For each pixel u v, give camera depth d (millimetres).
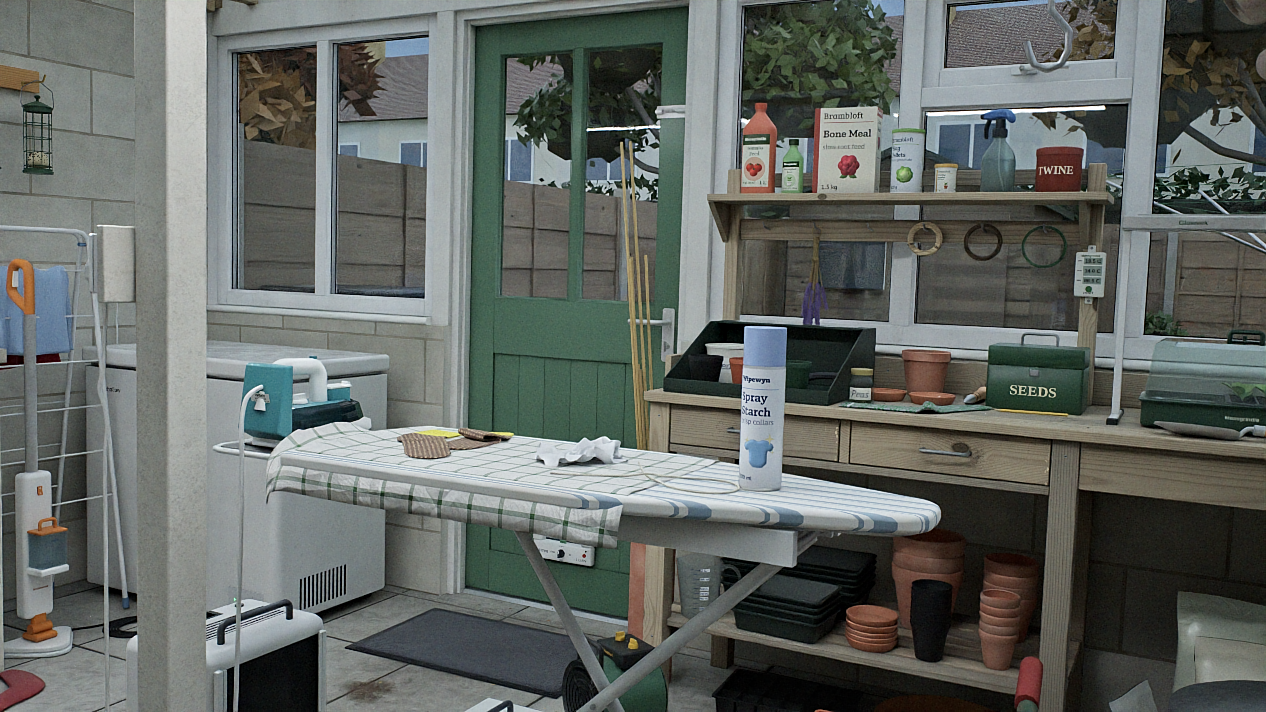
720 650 3172
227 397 3318
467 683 3004
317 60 3970
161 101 1512
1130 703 2348
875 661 2514
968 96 2903
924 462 2414
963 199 2658
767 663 3217
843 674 3108
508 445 1725
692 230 3276
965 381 2857
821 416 2496
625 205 2783
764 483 1416
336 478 1554
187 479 1578
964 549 2722
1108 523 2756
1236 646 2346
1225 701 1782
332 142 3983
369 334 3866
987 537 2899
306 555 3375
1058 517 2284
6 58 3474
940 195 2684
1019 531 2859
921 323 3013
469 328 3770
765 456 1413
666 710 2535
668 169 3385
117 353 3540
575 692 2544
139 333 1560
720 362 2721
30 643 3121
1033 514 2840
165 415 1543
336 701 2856
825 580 2799
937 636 2495
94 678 2957
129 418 3536
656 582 2744
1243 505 2127
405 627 3424
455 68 3673
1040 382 2522
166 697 1576
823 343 2924
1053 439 2281
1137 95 2713
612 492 1380
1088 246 2659
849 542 3078
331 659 3153
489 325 3736
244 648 1939
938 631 2492
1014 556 2734
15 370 3567
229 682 1906
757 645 3229
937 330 2975
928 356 2735
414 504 1485
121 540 3529
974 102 2897
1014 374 2548
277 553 3273
